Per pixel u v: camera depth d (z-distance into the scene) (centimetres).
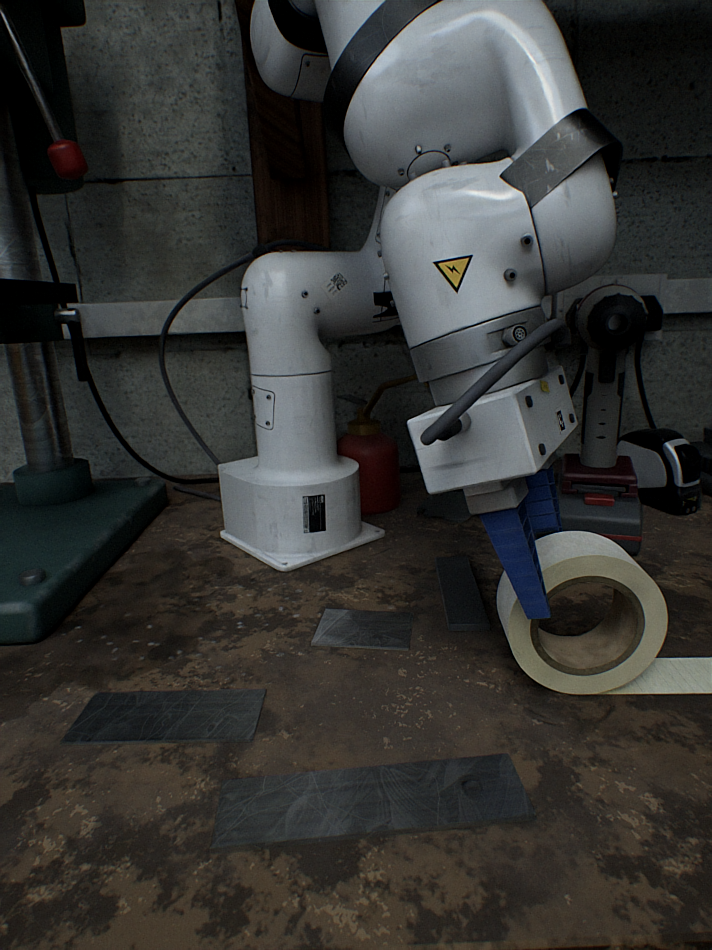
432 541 60.3
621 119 77.7
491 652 41.0
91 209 79.7
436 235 30.1
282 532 56.2
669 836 26.6
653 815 27.7
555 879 24.9
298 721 35.0
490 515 31.7
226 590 51.6
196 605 49.2
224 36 74.6
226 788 29.9
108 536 56.8
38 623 43.9
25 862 26.6
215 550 60.3
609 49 75.5
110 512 62.3
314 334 54.6
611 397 56.1
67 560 50.5
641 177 79.6
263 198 75.4
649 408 88.1
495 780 29.7
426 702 36.1
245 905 24.3
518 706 35.5
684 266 82.8
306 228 76.4
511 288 30.5
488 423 29.0
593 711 34.8
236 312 80.6
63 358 85.0
